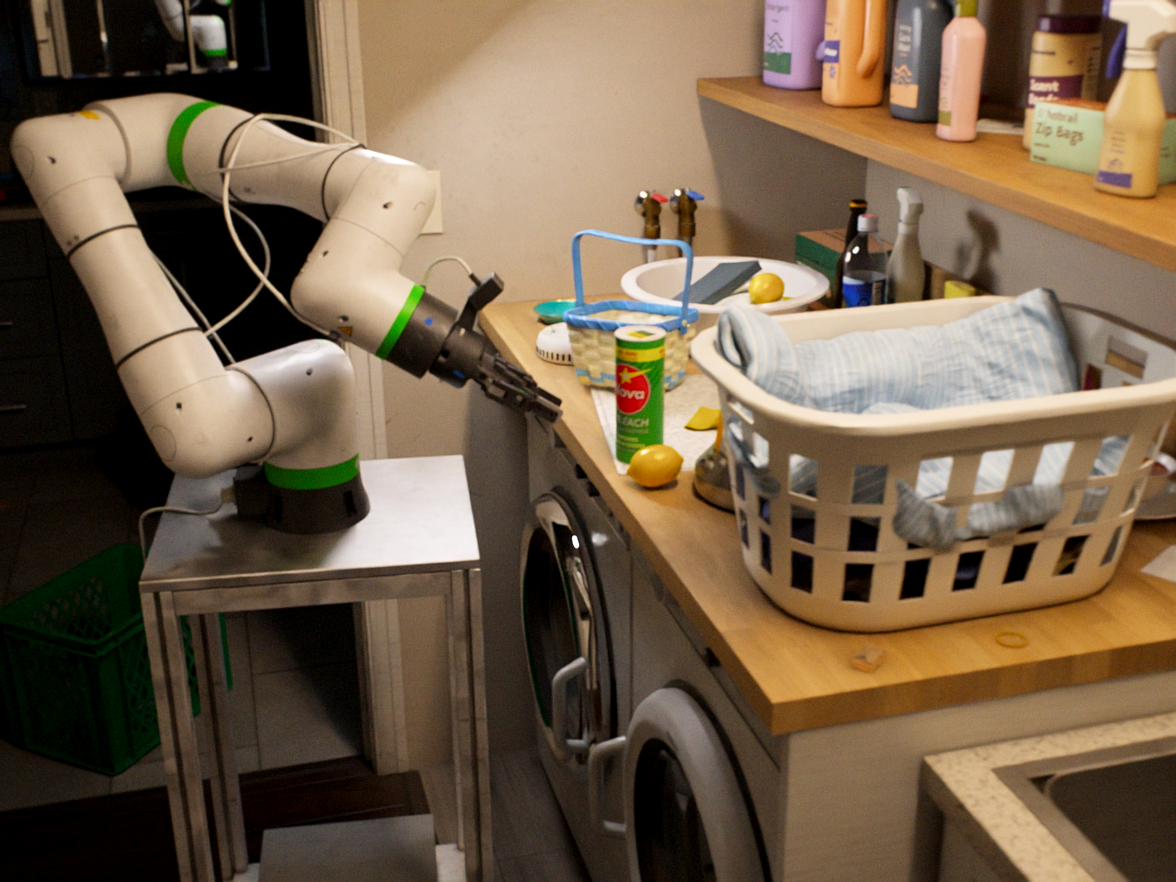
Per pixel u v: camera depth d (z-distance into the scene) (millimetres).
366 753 2993
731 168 2700
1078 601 1528
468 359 1740
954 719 1414
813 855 1427
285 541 1956
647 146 2640
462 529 1986
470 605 1925
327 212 1772
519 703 2993
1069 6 2083
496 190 2593
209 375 1811
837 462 1361
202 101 1936
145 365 1788
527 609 2685
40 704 3006
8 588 3775
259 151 1834
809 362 1623
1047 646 1438
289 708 3202
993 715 1426
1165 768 1417
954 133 1919
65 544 4028
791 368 1521
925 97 2063
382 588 1898
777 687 1370
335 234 1709
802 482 1409
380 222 1709
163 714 1916
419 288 1742
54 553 3974
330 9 2395
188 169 1897
